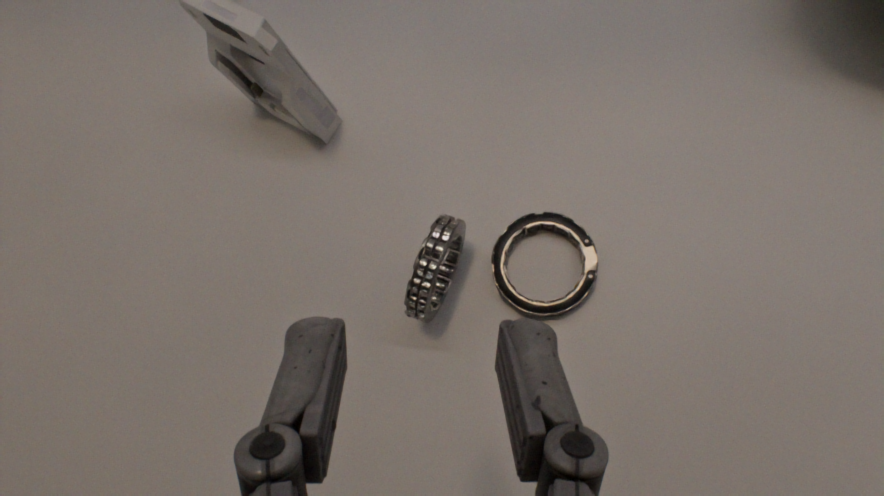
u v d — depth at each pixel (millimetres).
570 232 433
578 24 470
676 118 439
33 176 534
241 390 454
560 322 422
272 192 487
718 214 418
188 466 448
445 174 462
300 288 463
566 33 470
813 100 424
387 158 475
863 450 371
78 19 566
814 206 408
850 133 414
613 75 455
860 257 395
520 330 139
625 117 446
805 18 438
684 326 406
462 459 413
